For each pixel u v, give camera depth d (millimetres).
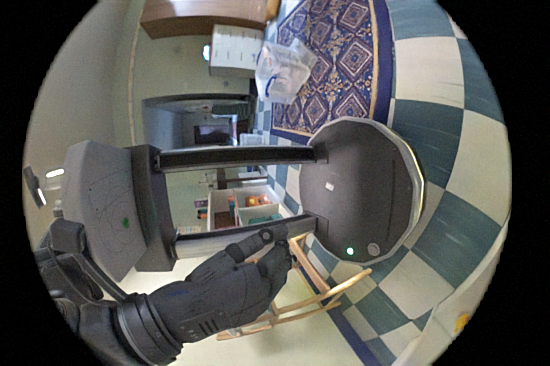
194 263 1057
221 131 7470
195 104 3667
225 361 373
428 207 299
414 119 319
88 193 135
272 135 1693
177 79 1714
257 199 1720
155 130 3420
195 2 807
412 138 345
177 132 5863
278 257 118
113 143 1553
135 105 1573
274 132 1613
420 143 317
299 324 641
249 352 452
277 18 1063
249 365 368
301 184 752
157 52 1325
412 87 284
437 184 265
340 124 448
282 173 1530
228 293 78
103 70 821
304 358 406
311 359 392
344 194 470
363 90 507
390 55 306
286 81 974
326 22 529
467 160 144
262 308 91
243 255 108
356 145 398
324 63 691
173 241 425
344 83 602
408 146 280
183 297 64
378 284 472
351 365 282
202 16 1002
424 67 200
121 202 250
